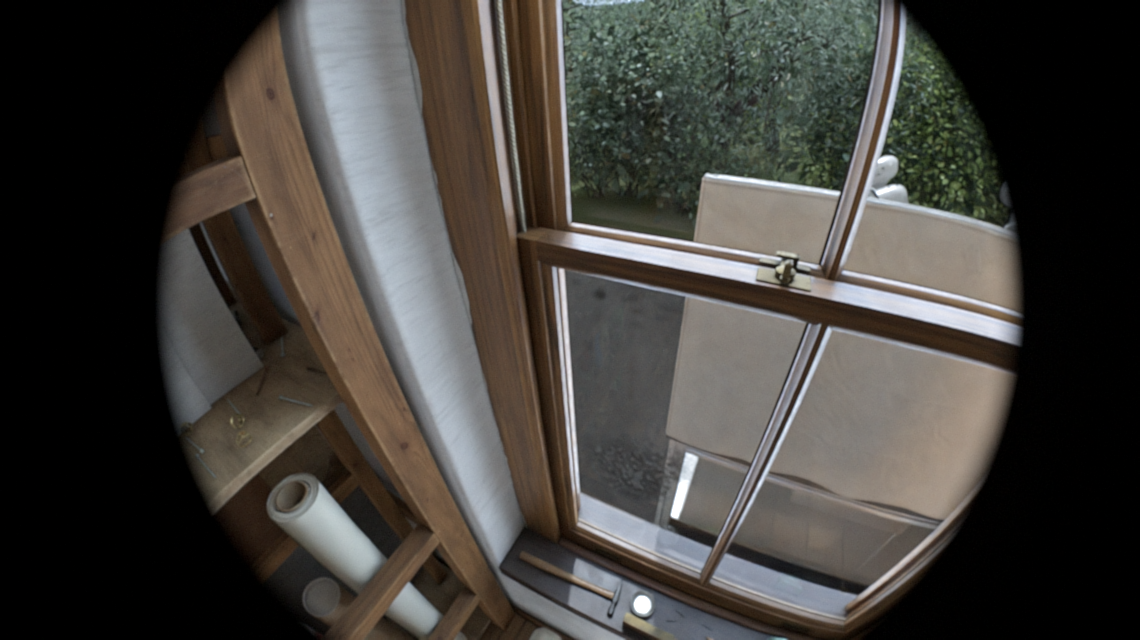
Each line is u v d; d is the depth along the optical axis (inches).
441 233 21.92
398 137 17.74
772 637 31.70
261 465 16.70
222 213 19.67
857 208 14.79
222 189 11.86
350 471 32.49
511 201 20.38
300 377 21.46
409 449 24.18
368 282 19.22
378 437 21.57
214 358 19.33
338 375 18.67
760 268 17.22
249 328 25.78
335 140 15.03
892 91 12.28
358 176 16.38
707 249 19.29
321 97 13.99
